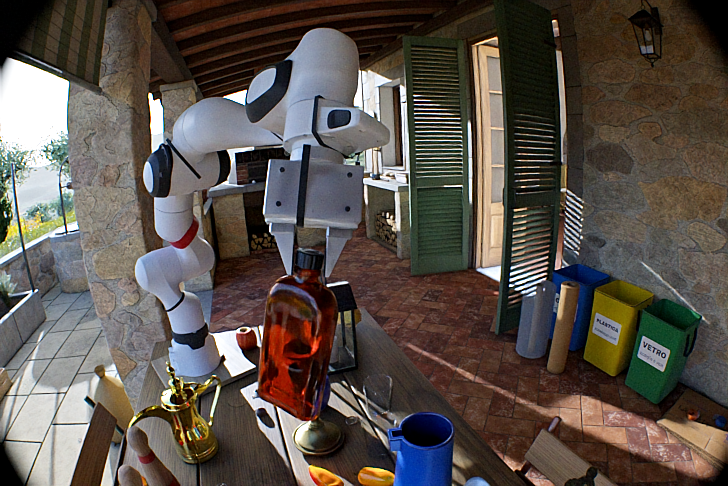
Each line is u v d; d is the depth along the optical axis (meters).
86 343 2.566
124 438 0.737
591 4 1.826
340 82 0.411
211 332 2.888
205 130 0.595
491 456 0.689
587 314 2.228
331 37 0.410
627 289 2.095
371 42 4.723
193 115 0.592
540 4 2.291
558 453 0.593
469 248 4.084
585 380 1.965
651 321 1.629
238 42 3.201
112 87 1.125
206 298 3.598
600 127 2.145
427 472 0.467
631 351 1.936
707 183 1.404
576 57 2.154
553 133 2.424
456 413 0.845
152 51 1.991
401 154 6.095
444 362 2.378
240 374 1.018
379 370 1.056
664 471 1.100
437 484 0.478
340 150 0.423
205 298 3.598
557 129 2.425
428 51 3.314
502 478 0.622
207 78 4.106
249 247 5.333
